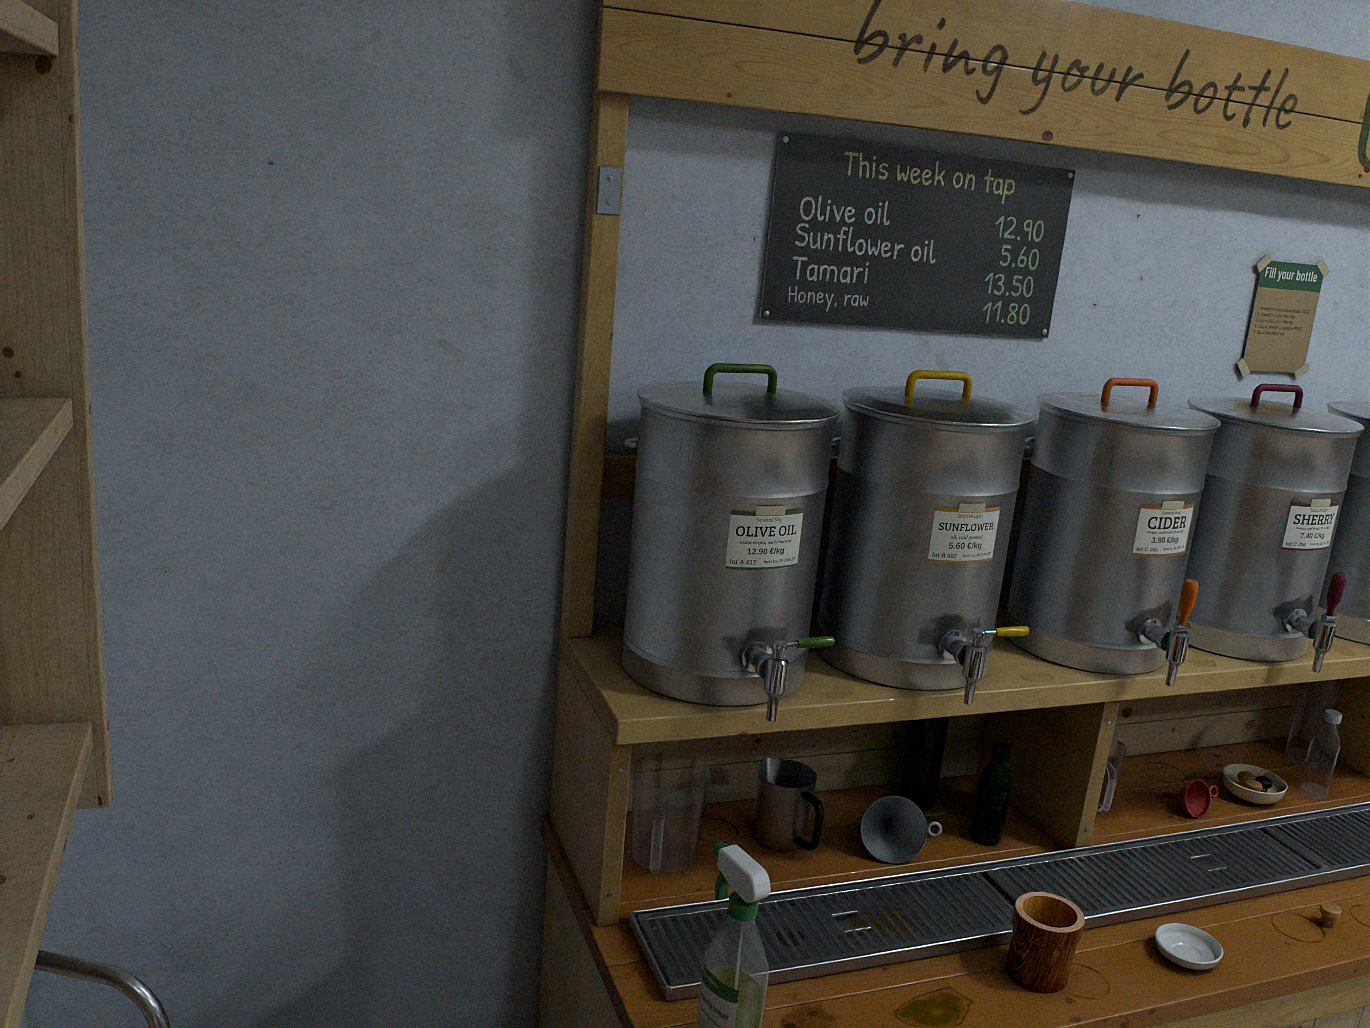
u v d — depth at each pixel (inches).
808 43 59.35
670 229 62.64
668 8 56.54
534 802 69.75
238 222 55.45
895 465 59.61
